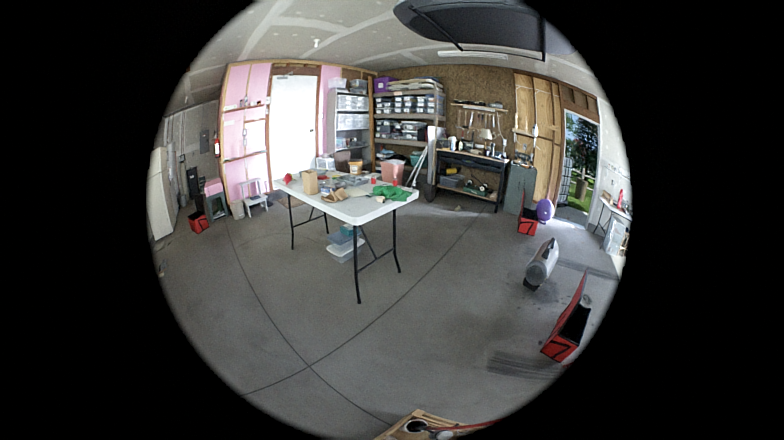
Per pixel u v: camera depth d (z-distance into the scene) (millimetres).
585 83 1206
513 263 1751
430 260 1899
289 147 3243
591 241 1832
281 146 3107
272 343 877
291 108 3009
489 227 2519
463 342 1001
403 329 1154
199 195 1984
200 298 932
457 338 1042
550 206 2442
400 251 2044
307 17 1238
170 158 2145
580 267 1392
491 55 2073
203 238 1821
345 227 1880
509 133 2969
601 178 1773
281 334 976
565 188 3126
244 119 2357
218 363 465
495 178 3404
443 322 1193
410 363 888
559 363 486
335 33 1875
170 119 1887
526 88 2466
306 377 704
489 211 3031
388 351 980
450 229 2484
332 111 3513
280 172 3235
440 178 3768
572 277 1298
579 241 1918
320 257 1882
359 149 4601
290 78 2737
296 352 870
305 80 2994
